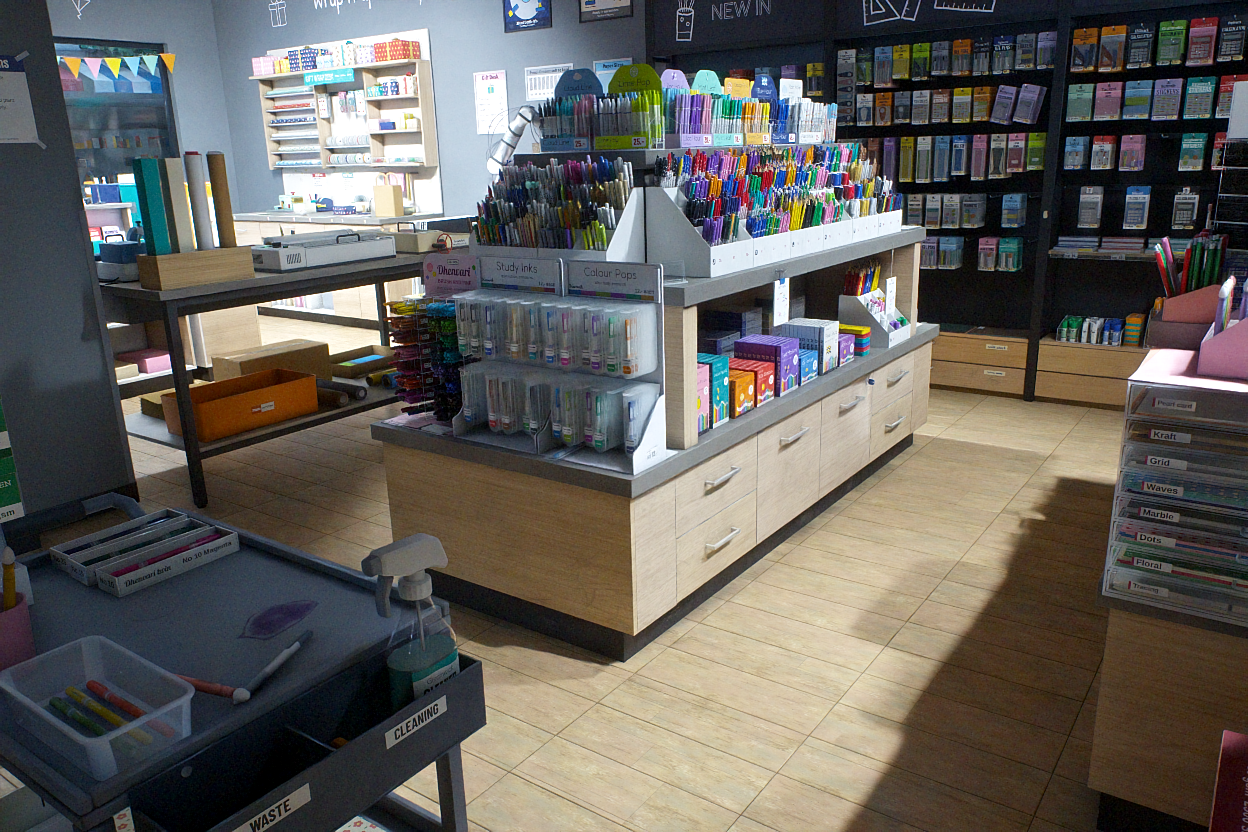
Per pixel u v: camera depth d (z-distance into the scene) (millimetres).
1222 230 1908
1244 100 1822
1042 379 4966
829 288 4125
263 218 8036
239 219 8244
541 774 2152
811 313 4205
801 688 2459
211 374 6061
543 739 2280
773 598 2949
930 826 1952
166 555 1227
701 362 2738
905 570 3115
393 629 1021
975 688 2435
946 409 4939
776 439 3073
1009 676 2484
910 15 4911
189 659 1004
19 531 1282
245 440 3983
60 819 1209
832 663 2574
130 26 8281
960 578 3044
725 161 2889
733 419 2866
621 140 2772
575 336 2509
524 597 2748
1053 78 4590
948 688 2439
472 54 7142
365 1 7663
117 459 3860
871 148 5235
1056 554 3196
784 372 3101
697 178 2705
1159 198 4660
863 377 3622
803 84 5507
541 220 2739
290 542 3494
